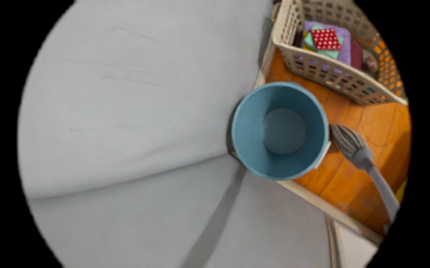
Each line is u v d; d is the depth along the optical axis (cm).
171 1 10.9
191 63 22.4
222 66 29.4
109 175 18.9
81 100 10.2
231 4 18.2
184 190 28.2
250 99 35.5
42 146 5.7
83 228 8.4
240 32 26.5
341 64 15.3
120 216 14.8
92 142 14.1
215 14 18.1
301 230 22.0
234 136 38.7
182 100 26.0
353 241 12.1
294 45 37.5
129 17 8.8
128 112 17.8
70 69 6.6
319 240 17.8
